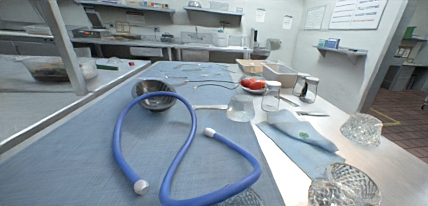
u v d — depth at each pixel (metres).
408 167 0.422
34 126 0.461
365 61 2.092
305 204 0.306
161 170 0.349
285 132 0.504
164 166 0.360
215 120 0.559
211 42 3.353
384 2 1.848
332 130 0.563
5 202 0.266
